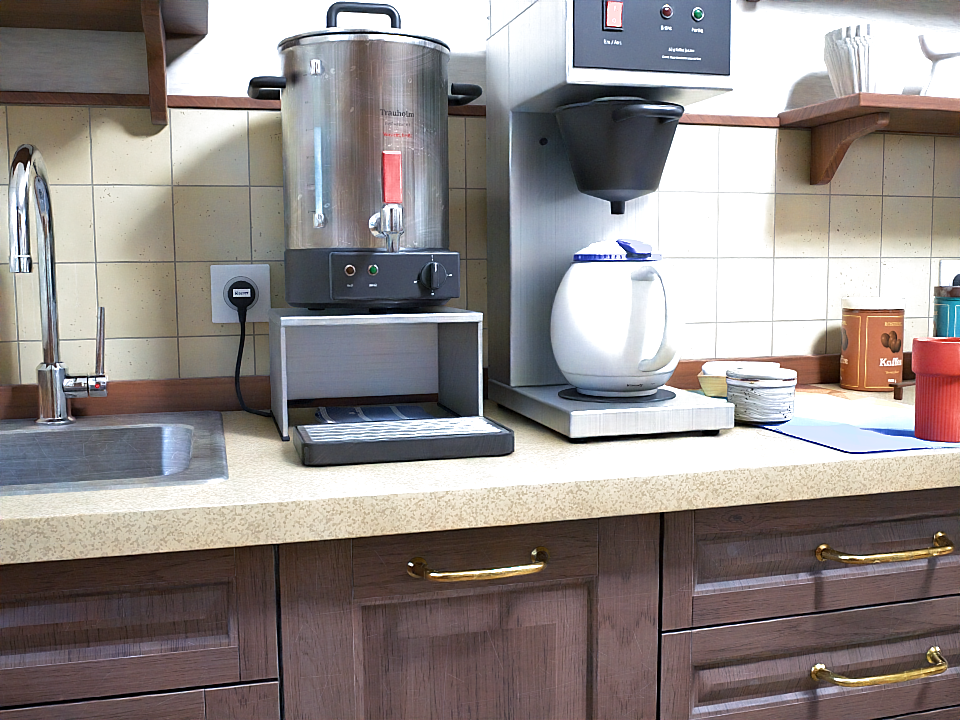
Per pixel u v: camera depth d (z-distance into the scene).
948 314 1.543
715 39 1.148
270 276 1.440
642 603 1.040
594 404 1.191
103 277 1.377
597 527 1.017
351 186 1.182
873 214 1.707
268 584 0.930
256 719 0.940
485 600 0.999
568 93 1.178
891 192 1.712
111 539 0.848
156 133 1.377
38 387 1.288
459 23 1.485
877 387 1.578
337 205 1.187
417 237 1.216
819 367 1.683
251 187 1.419
